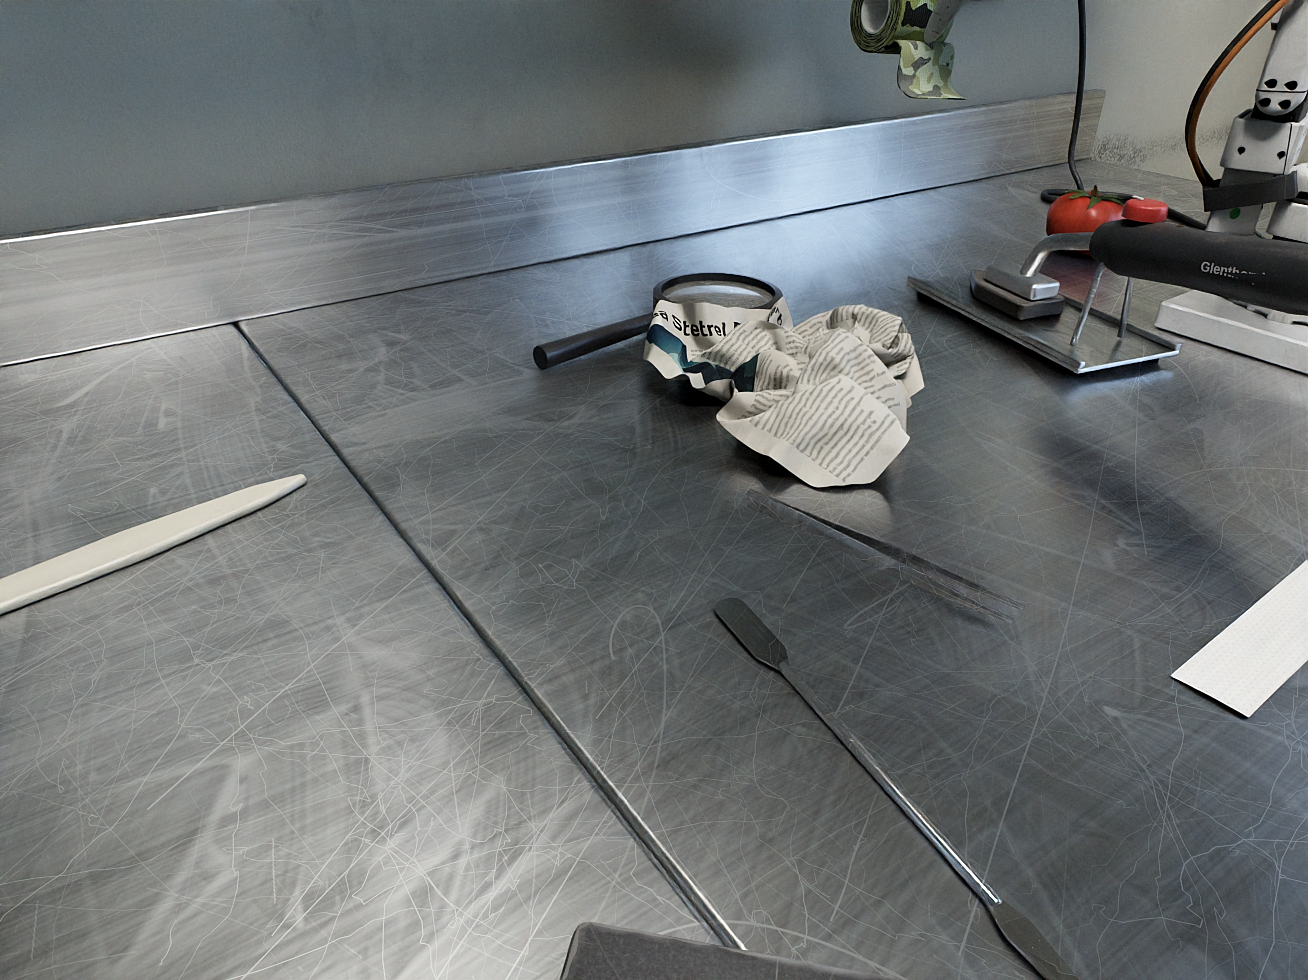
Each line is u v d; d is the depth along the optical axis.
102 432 0.464
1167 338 0.543
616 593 0.353
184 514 0.390
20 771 0.278
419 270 0.644
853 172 0.831
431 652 0.324
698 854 0.254
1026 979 0.224
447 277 0.658
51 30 0.496
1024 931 0.232
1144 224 0.493
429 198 0.626
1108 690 0.309
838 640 0.331
